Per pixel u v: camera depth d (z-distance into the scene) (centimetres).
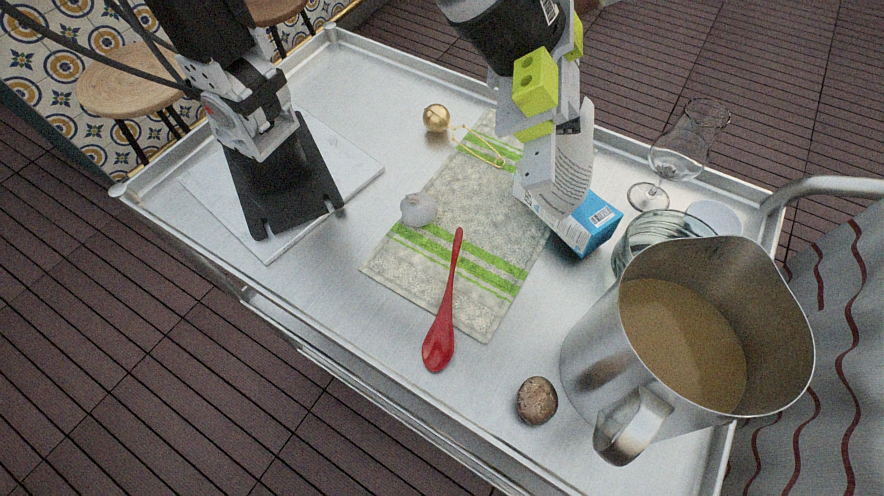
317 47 75.3
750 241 33.4
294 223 53.8
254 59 43.6
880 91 201.0
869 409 35.2
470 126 65.1
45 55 124.3
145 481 118.4
